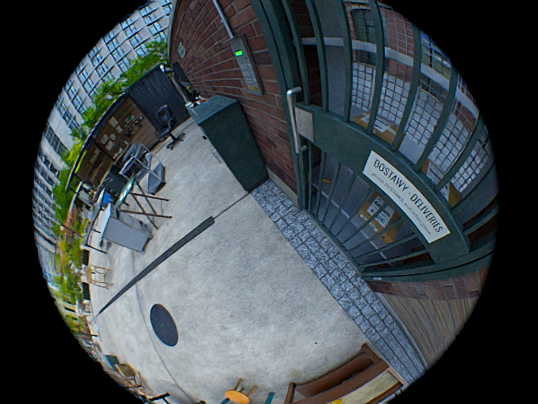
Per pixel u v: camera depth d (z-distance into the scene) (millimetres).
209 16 219
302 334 895
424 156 179
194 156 2507
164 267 1555
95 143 1854
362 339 684
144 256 1741
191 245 1607
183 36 515
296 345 846
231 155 1196
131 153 1614
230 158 1213
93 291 1777
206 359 856
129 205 2639
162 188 2371
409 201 282
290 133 674
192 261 1502
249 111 895
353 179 508
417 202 252
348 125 349
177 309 1235
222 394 503
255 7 130
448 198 213
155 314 1223
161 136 2650
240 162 1310
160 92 2665
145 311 1264
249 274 1293
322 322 909
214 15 208
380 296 788
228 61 548
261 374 705
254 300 1159
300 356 769
